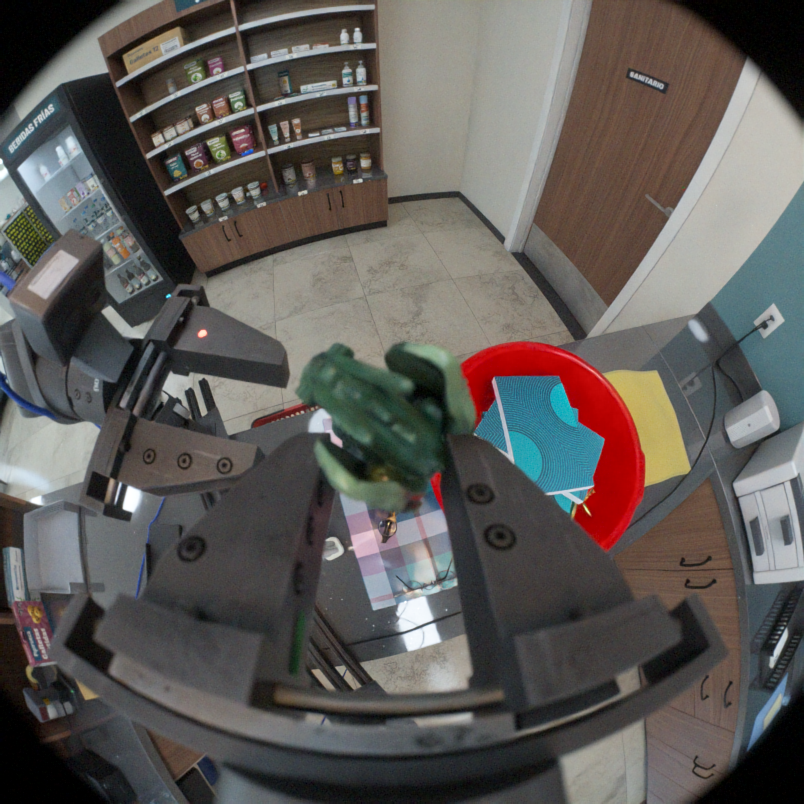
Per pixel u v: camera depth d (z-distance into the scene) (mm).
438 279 1849
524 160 1385
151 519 478
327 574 458
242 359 140
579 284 1563
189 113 971
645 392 603
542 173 1374
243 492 71
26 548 329
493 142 1553
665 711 485
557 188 1369
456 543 80
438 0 641
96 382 98
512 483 79
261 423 1211
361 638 409
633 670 820
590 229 1287
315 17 624
